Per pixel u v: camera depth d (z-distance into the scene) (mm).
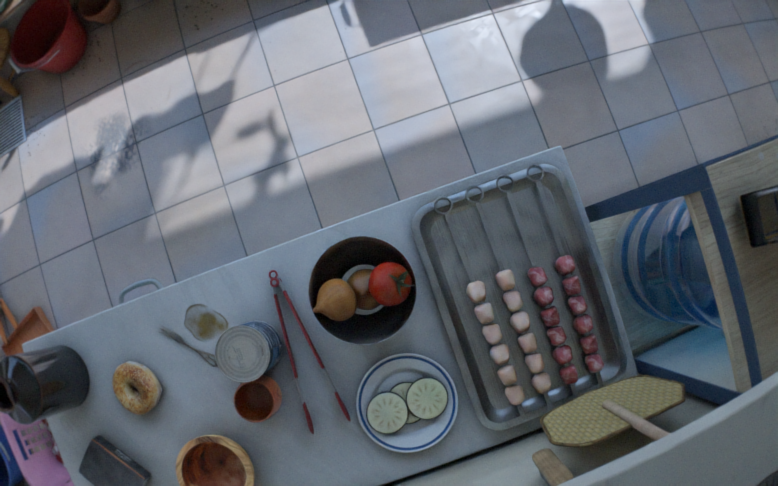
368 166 1907
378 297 953
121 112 1916
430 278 1022
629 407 811
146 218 1901
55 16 1839
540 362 1002
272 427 1033
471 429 1033
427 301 1042
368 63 1921
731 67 1923
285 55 1923
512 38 1925
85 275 1894
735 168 709
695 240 1276
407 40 1924
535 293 1018
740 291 637
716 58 1924
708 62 1924
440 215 1042
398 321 994
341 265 1027
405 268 996
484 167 1907
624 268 1274
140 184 1906
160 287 1131
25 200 1905
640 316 1270
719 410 324
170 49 1925
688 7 1934
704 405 828
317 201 1903
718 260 704
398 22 1927
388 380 1032
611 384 955
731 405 322
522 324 1004
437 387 1012
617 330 1018
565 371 1002
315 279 989
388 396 1013
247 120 1914
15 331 1837
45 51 1920
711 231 706
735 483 309
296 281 1043
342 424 1033
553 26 1927
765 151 710
